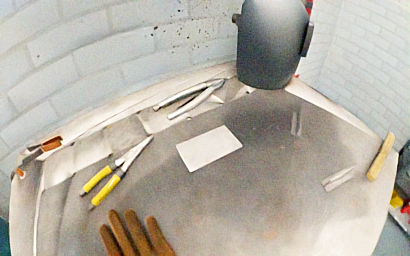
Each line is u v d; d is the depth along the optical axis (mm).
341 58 1185
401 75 761
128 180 277
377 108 1063
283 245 209
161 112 410
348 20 950
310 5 514
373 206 234
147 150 327
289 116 417
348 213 234
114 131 360
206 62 608
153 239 203
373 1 674
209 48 573
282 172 302
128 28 365
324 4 796
